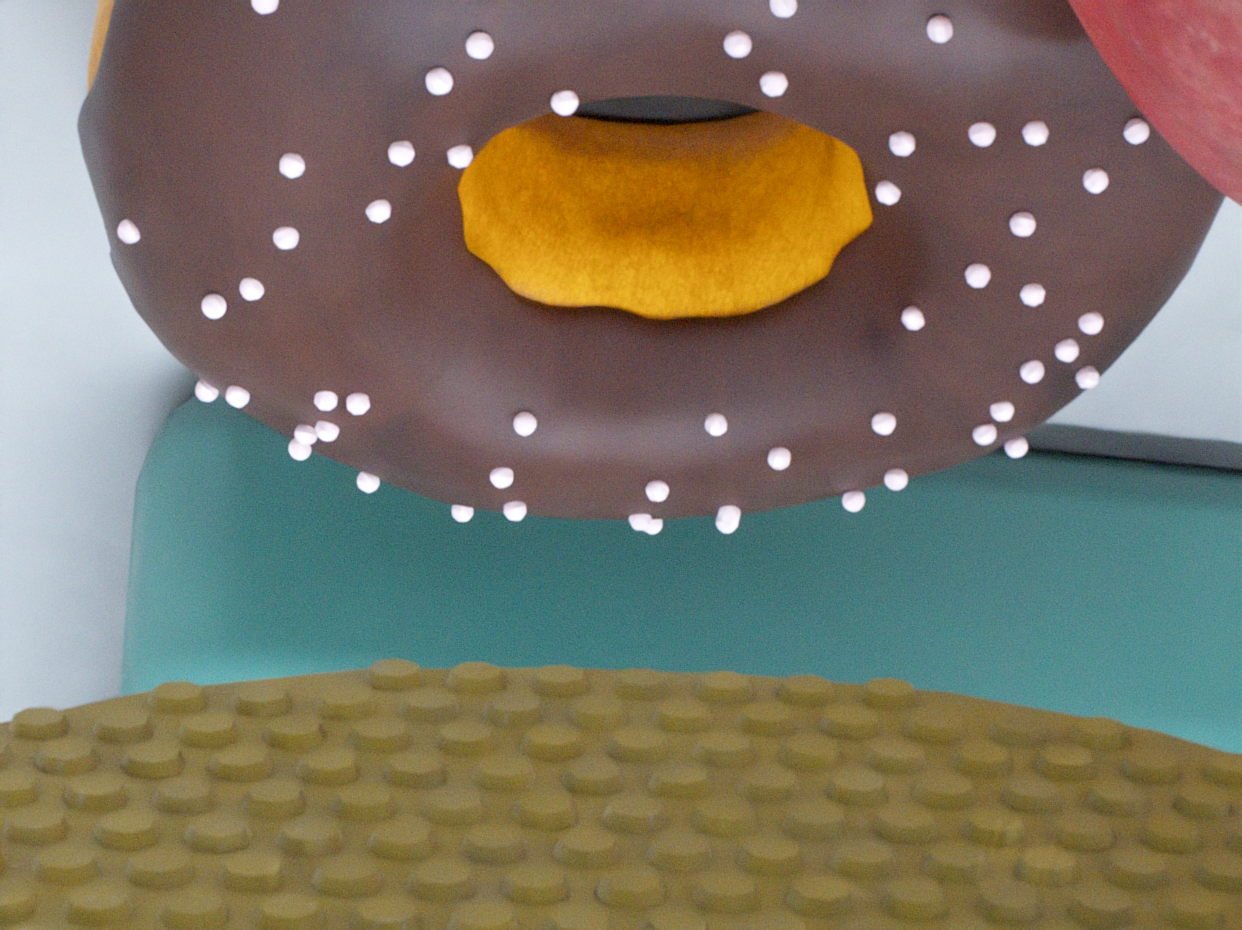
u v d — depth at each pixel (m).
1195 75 0.230
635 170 0.327
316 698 0.176
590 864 0.156
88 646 0.440
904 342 0.307
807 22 0.269
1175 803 0.162
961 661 0.367
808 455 0.321
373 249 0.297
